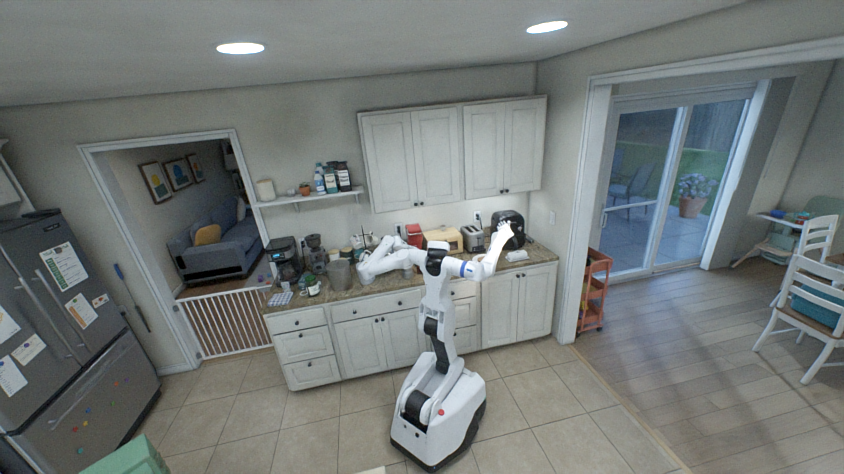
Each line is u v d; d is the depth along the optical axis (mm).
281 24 893
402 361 2649
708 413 2161
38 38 803
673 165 3240
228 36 959
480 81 2535
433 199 2495
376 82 2393
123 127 2196
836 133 3175
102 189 2307
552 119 2485
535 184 2618
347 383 2697
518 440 2113
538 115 2398
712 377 2416
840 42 983
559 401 2351
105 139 2202
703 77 2740
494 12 994
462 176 2489
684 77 2706
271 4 734
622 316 3153
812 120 3326
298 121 2393
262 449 2224
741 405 2191
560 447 2046
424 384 2147
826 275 2082
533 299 2667
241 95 2258
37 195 2252
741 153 3198
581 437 2092
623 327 3008
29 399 1736
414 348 2622
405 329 2527
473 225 2885
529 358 2763
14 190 1995
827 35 1017
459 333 2653
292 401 2579
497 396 2440
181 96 2192
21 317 1761
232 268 4540
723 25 1287
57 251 2009
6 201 1940
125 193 3776
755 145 3151
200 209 5418
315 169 2550
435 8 891
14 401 1667
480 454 2052
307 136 2445
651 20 1376
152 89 1931
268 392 2688
